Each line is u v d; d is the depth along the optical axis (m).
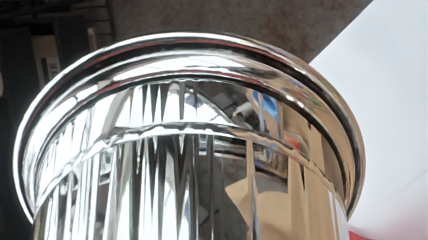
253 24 1.672
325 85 0.259
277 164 0.230
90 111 0.249
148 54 0.249
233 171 0.221
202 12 1.737
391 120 0.624
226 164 0.223
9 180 1.749
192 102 0.239
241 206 0.213
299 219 0.220
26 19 1.775
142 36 0.249
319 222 0.226
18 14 1.594
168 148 0.226
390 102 0.621
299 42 1.622
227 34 0.249
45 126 0.260
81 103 0.252
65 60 1.674
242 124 0.236
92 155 0.234
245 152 0.228
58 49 1.668
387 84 0.618
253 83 0.248
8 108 1.586
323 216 0.230
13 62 1.578
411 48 0.601
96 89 0.250
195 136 0.229
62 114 0.255
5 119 1.706
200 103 0.238
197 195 0.213
